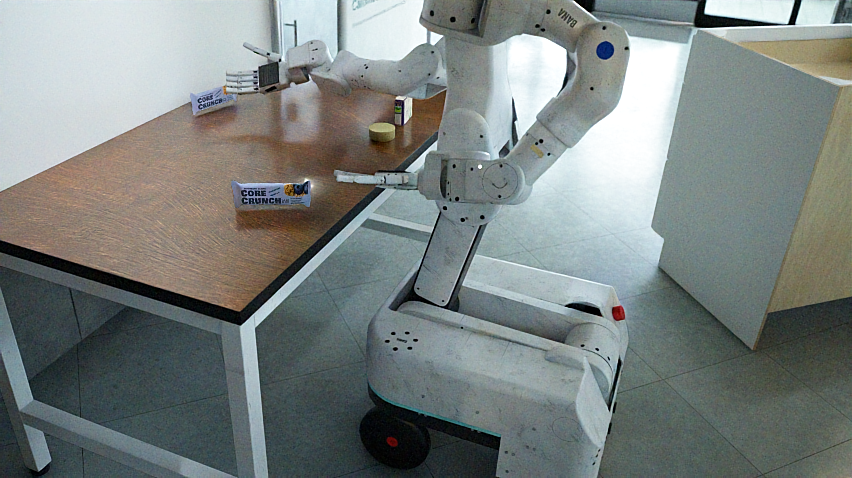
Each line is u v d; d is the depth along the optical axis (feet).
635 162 11.912
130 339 7.360
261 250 4.540
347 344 7.462
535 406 5.137
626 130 13.167
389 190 5.766
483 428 5.402
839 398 7.073
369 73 6.023
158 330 7.510
